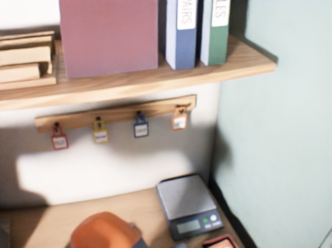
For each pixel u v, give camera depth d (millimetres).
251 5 683
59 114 743
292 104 569
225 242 715
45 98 426
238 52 614
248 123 746
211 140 974
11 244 676
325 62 472
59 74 501
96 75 502
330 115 465
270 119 648
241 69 535
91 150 825
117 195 923
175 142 921
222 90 879
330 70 461
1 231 647
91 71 495
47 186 822
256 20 670
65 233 751
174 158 948
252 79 712
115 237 403
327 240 456
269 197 660
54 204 858
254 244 733
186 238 763
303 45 524
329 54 461
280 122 611
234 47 642
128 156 879
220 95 896
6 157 738
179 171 981
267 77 649
